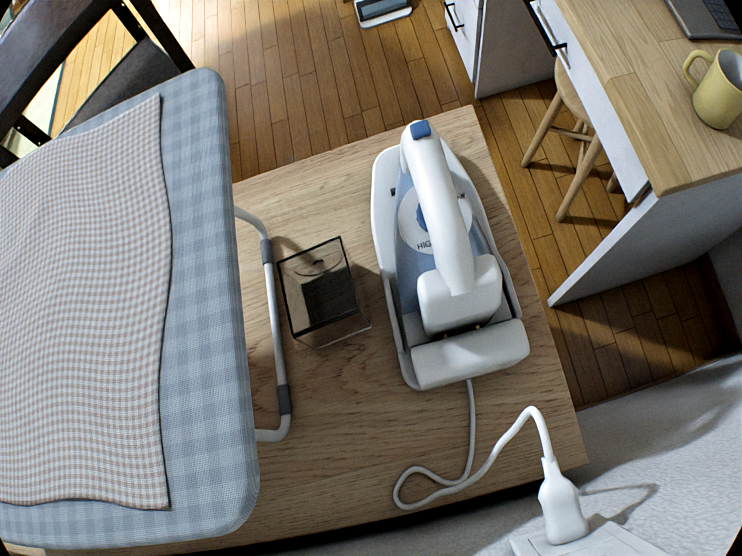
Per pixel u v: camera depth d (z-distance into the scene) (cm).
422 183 30.4
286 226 50.2
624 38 58.2
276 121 155.2
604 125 62.7
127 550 42.1
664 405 63.3
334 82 155.4
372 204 45.7
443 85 145.4
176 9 191.6
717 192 58.7
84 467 24.1
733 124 50.7
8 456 25.6
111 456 24.1
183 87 32.3
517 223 125.2
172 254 27.6
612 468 37.4
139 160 30.8
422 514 43.0
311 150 148.0
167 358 25.3
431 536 34.0
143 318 26.5
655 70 55.6
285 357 45.3
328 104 152.7
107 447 24.3
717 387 58.7
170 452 23.5
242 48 171.7
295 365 44.8
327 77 156.9
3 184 34.3
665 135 52.4
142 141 31.3
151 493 22.8
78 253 29.3
